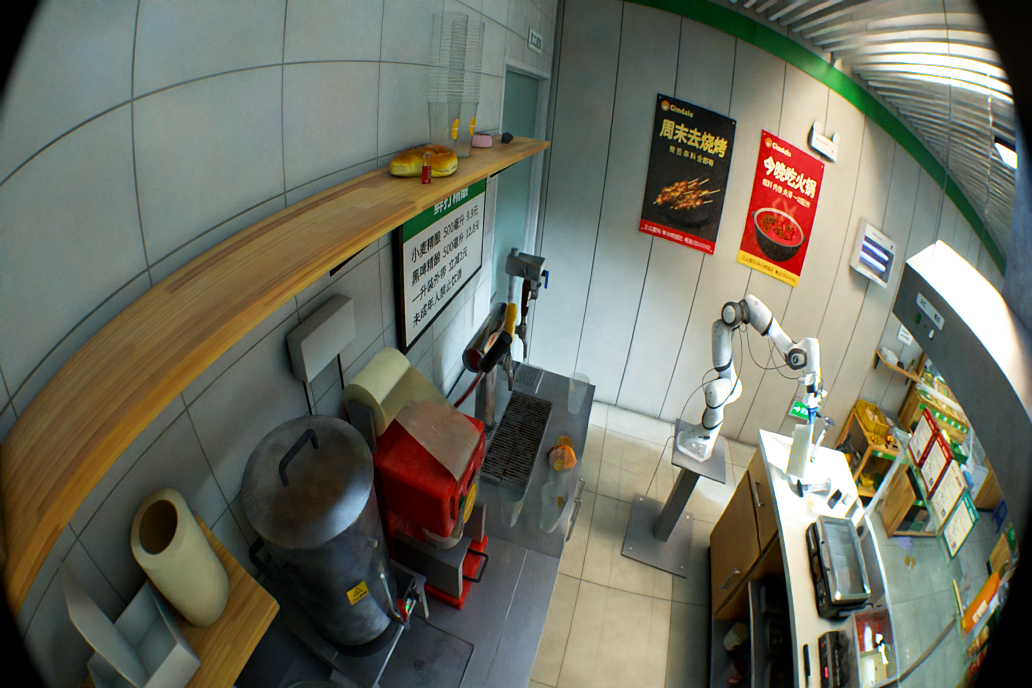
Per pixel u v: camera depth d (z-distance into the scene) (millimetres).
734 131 1991
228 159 422
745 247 2269
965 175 771
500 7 1240
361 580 532
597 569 1997
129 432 174
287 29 441
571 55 2180
